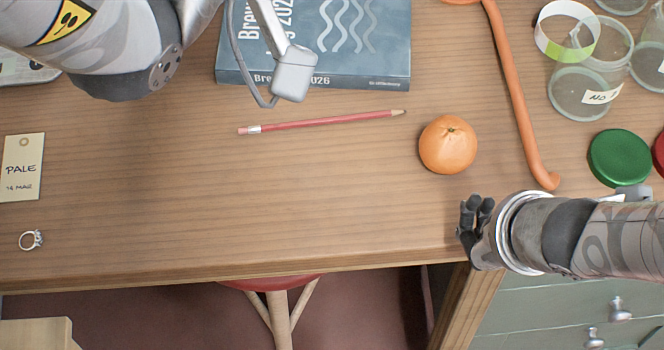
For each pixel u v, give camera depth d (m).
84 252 0.785
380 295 1.628
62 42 0.270
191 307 1.618
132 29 0.306
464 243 0.725
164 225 0.799
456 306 1.016
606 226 0.479
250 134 0.846
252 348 1.578
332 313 1.611
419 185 0.817
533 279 1.023
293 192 0.815
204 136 0.846
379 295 1.628
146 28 0.317
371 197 0.812
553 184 0.791
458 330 1.104
